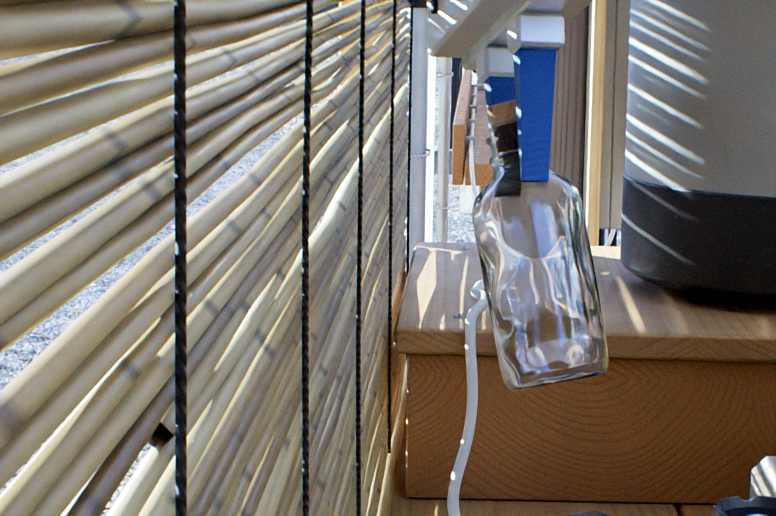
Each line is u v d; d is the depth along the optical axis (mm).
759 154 1165
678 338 1119
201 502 385
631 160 1250
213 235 403
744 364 1130
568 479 1144
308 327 585
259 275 466
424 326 1120
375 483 1053
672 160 1202
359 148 836
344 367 784
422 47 2382
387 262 1170
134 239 299
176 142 328
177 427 339
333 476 740
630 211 1252
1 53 213
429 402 1132
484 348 1117
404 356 1453
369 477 1011
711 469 1144
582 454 1141
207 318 383
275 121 501
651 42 1208
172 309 348
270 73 485
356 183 825
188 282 353
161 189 321
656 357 1121
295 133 565
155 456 334
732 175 1175
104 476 282
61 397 251
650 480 1145
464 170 2624
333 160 726
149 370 325
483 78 707
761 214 1171
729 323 1157
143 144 311
